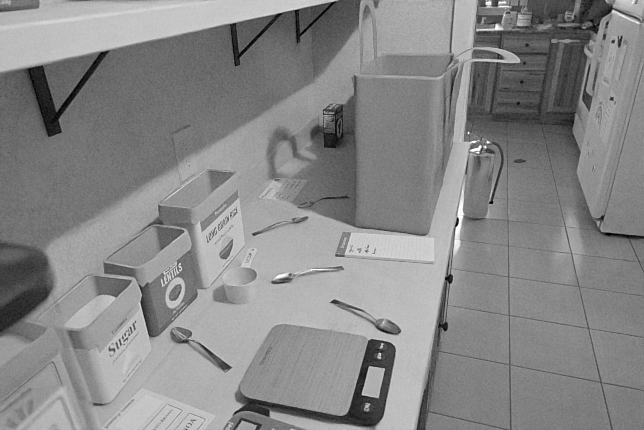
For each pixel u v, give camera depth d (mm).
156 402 709
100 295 779
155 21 511
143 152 940
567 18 4696
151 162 967
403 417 671
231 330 849
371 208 1134
